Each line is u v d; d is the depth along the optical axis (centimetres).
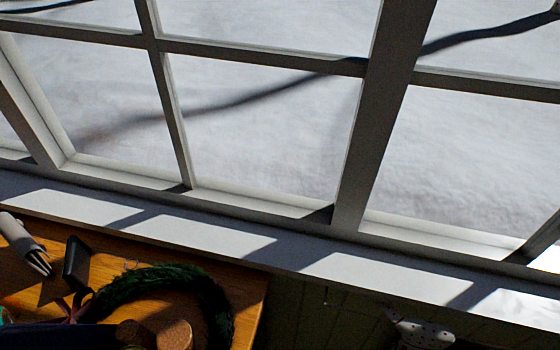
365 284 65.6
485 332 79.5
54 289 68.5
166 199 78.9
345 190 61.9
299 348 120.7
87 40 54.9
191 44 50.7
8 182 83.8
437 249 67.4
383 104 47.5
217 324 59.0
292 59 48.4
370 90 46.5
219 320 60.4
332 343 109.2
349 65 47.0
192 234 73.4
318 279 67.2
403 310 81.7
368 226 70.6
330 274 67.0
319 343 112.1
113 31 53.2
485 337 81.2
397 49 41.7
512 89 43.8
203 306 63.6
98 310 62.4
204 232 73.9
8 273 70.9
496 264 66.2
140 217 76.5
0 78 63.5
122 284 65.3
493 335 79.5
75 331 54.2
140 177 79.8
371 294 66.2
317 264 68.6
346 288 67.0
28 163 82.7
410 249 69.6
